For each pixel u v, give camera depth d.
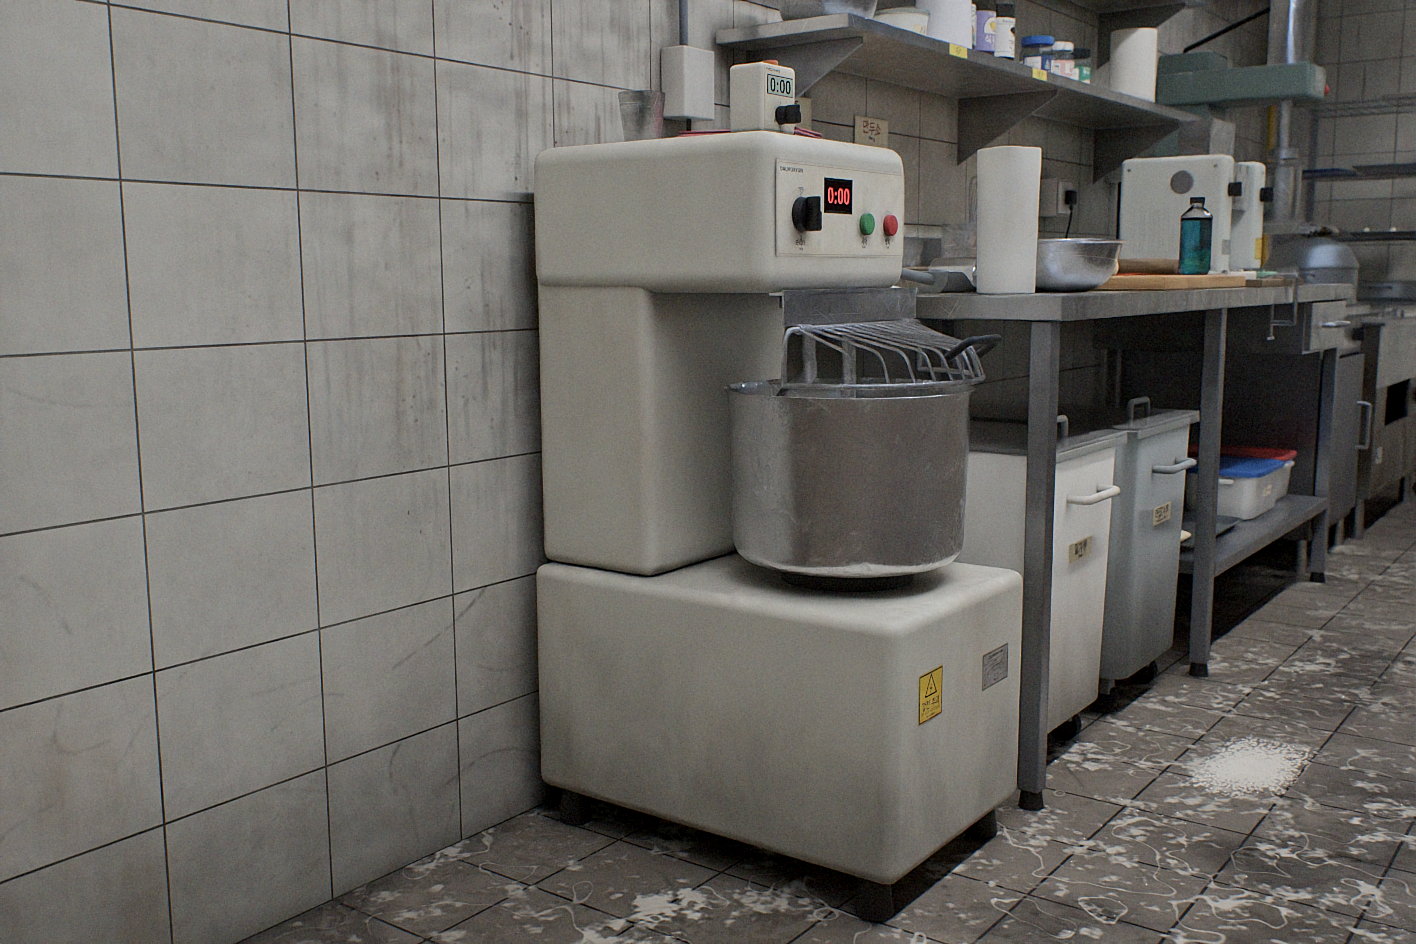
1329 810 2.229
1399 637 3.278
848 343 1.834
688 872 2.012
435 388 2.009
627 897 1.933
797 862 2.044
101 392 1.591
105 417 1.597
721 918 1.868
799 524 1.874
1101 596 2.496
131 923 1.679
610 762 2.094
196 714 1.728
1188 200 3.574
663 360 2.009
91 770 1.619
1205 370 2.880
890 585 1.959
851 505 1.848
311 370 1.827
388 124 1.898
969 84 3.018
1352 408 4.209
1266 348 3.478
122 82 1.580
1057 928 1.833
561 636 2.125
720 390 2.131
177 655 1.700
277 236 1.767
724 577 2.043
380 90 1.882
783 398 1.850
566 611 2.111
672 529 2.061
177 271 1.656
